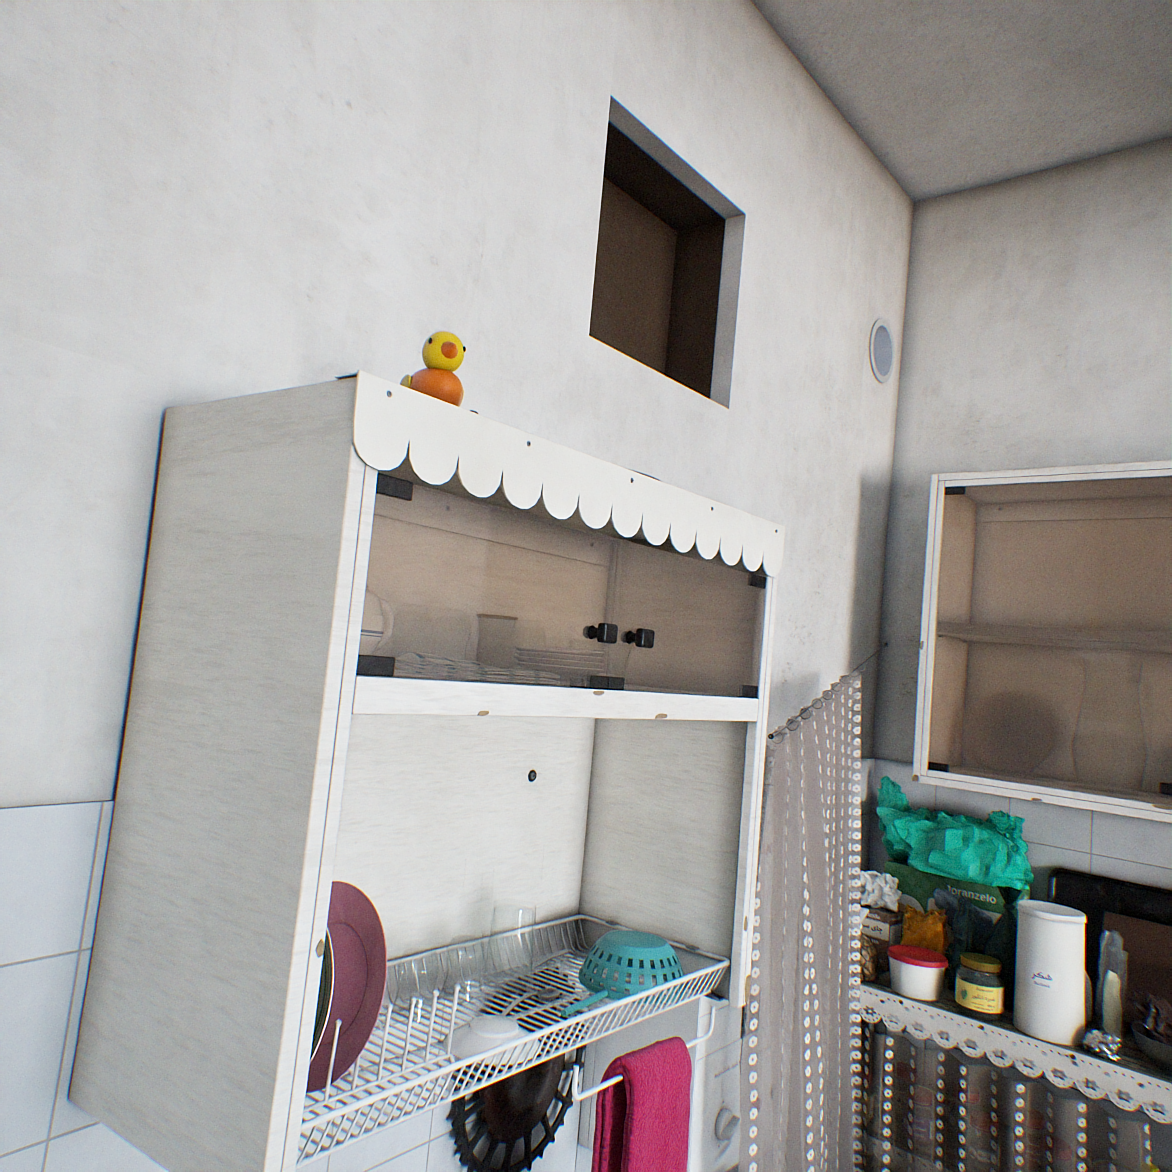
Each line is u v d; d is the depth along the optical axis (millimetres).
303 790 779
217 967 821
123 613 967
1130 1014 1957
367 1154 1219
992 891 2175
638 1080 1149
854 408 2349
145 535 982
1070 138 2270
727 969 1354
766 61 1954
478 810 1340
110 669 959
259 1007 780
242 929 806
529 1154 1422
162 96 991
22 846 897
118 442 959
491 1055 972
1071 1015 1869
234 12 1051
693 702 1217
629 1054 1172
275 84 1089
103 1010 919
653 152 1717
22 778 902
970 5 1872
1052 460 2312
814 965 1632
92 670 945
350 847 1170
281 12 1094
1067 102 2141
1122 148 2299
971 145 2320
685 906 1405
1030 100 2141
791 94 2042
